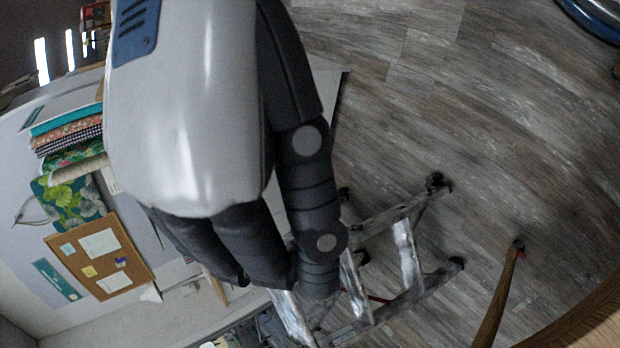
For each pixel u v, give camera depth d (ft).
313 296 0.388
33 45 4.322
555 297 2.002
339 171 4.768
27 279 1.803
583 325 0.378
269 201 4.164
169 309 4.667
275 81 0.257
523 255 2.241
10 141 1.224
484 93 2.367
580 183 1.647
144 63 0.203
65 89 1.750
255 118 0.250
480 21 2.046
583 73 1.301
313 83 0.309
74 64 12.292
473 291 3.156
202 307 5.001
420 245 3.794
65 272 2.626
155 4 0.179
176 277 5.159
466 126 2.688
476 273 3.064
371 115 3.783
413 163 3.477
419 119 3.178
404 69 3.079
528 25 1.621
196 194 0.236
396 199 3.922
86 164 1.919
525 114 2.046
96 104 1.706
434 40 2.593
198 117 0.214
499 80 2.165
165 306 4.690
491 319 1.496
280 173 0.337
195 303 5.029
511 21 1.759
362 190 4.456
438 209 3.360
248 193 0.261
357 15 3.276
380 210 4.266
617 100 1.015
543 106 1.839
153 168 0.239
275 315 12.618
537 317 2.241
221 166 0.234
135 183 0.261
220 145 0.229
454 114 2.763
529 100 1.955
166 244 4.442
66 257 2.568
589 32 0.987
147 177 0.247
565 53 1.401
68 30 9.434
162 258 4.532
